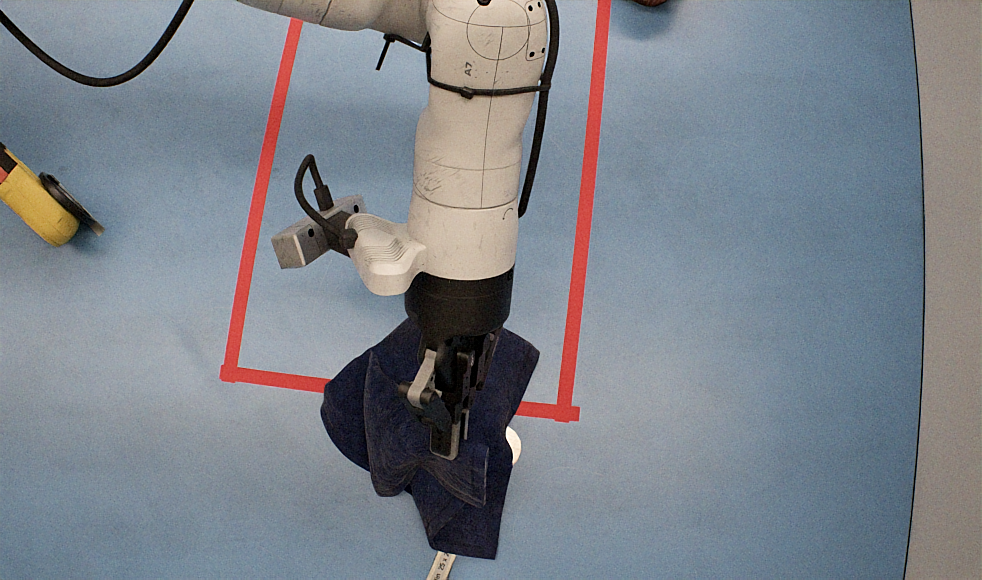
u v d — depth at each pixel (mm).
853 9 857
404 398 586
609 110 826
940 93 789
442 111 507
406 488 752
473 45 475
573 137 820
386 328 782
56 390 763
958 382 709
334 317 783
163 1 842
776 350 786
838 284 799
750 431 771
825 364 784
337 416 747
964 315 713
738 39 845
